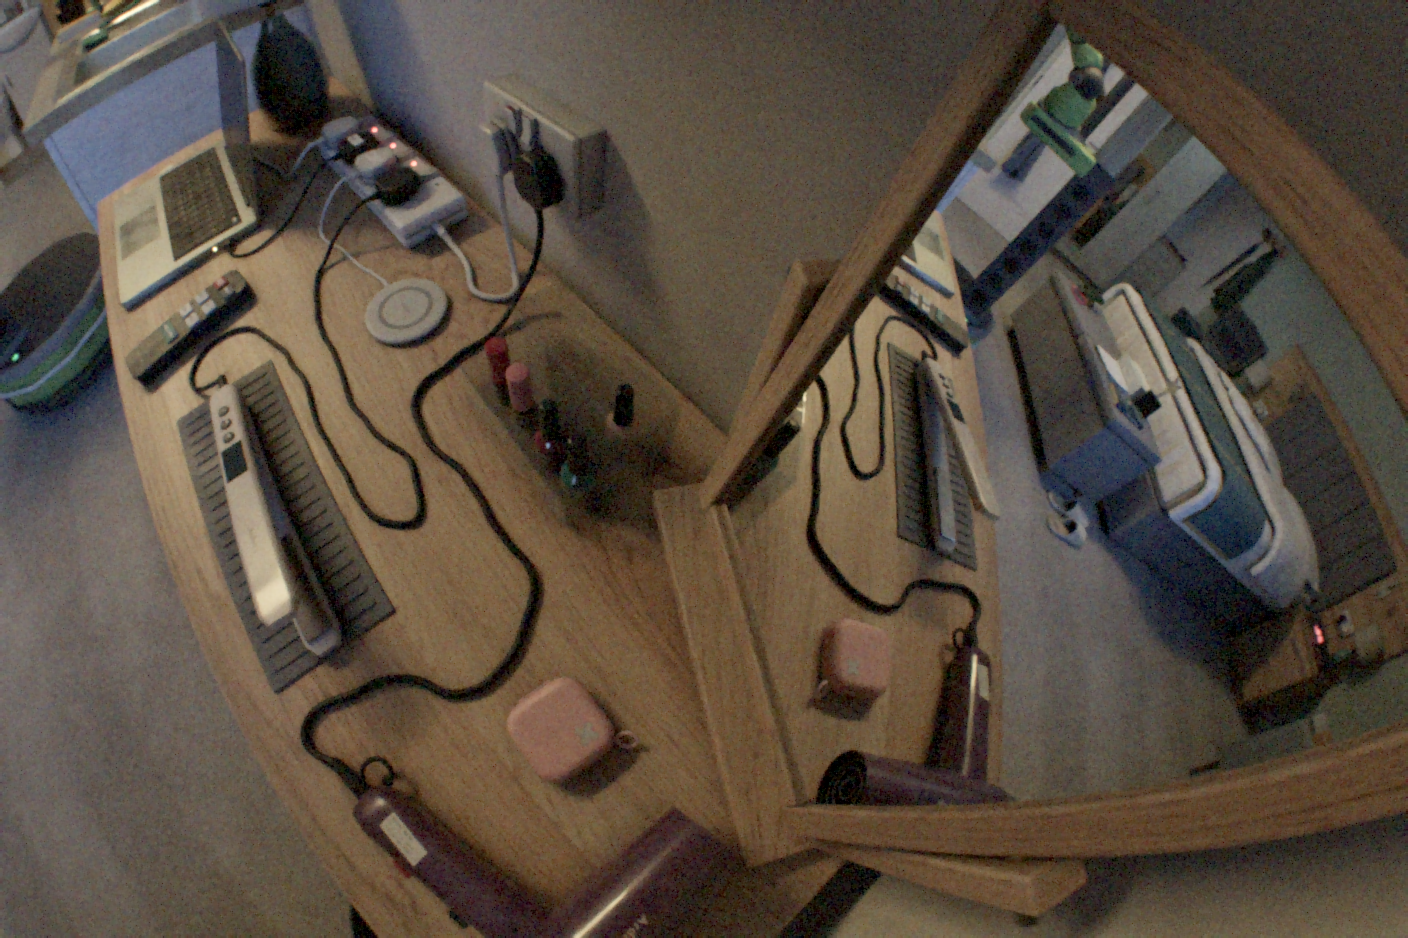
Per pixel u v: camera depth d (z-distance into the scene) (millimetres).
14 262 1411
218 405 427
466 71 516
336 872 302
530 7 386
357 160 583
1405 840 62
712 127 343
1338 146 101
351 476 455
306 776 332
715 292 446
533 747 356
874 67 240
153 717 866
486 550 442
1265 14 97
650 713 398
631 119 392
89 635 904
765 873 347
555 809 354
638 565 454
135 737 831
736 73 302
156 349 465
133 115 654
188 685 923
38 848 607
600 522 467
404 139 706
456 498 460
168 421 449
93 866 648
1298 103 106
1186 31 126
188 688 920
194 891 708
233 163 631
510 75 456
